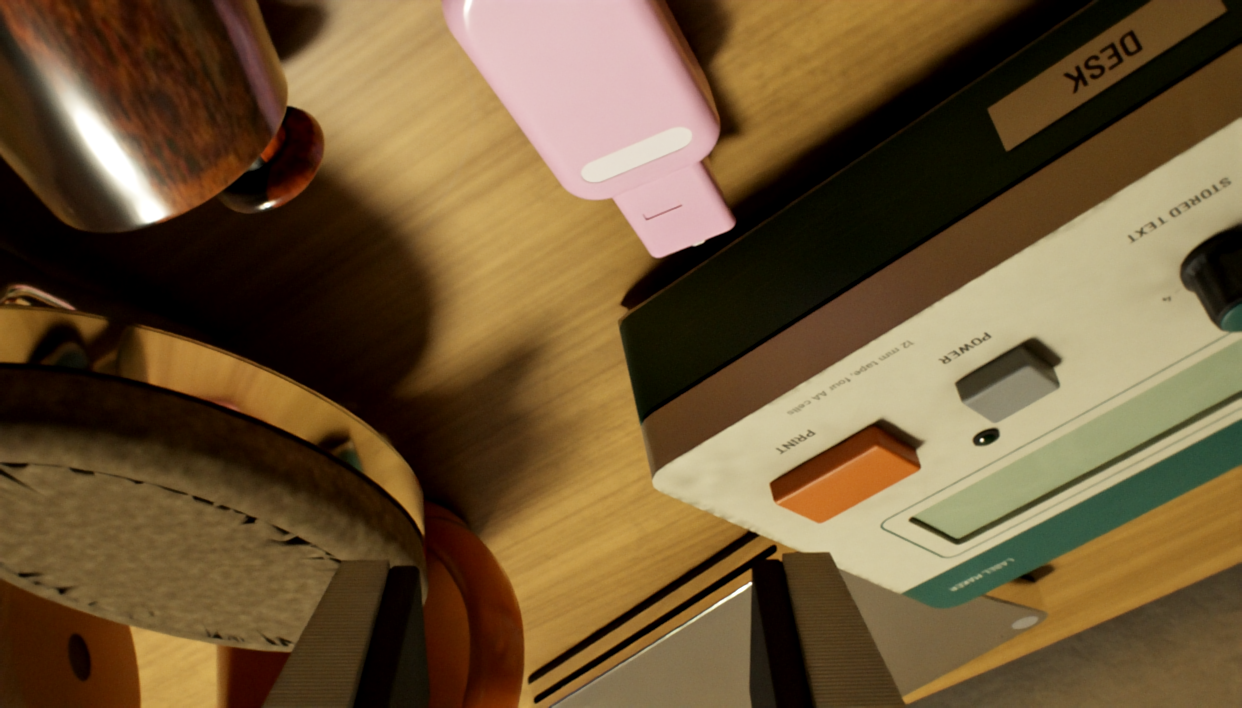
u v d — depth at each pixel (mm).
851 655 84
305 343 345
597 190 288
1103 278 294
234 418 281
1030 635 586
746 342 320
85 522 279
